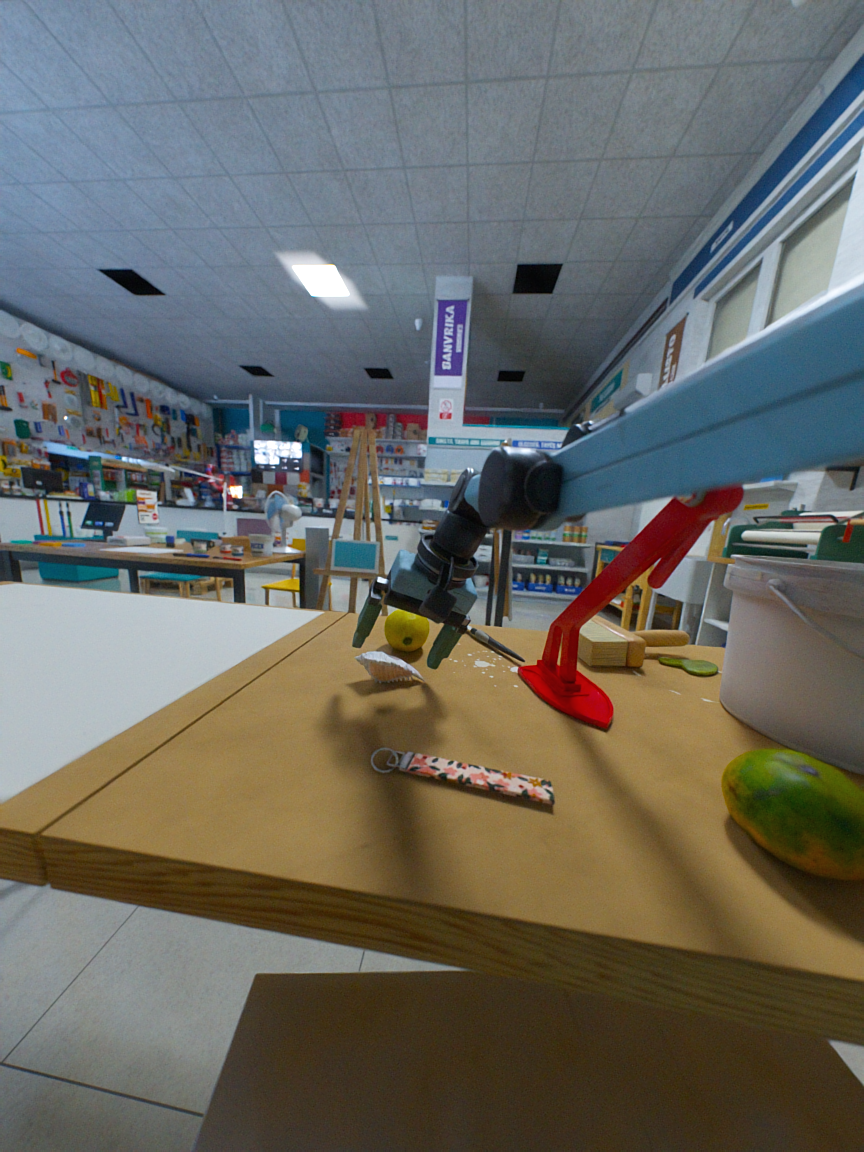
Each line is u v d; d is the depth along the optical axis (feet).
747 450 0.372
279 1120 0.751
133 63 8.402
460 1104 0.787
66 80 8.829
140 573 16.394
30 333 19.512
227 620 2.156
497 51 7.779
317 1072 0.819
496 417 33.032
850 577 1.012
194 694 1.281
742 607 1.329
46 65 8.549
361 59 8.061
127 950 2.551
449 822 0.802
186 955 2.544
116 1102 1.902
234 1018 2.245
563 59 7.840
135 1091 1.942
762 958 0.578
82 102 9.295
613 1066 0.857
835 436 0.303
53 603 2.277
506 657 1.841
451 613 1.258
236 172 10.951
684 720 1.319
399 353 22.147
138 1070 2.014
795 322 0.420
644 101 8.507
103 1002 2.279
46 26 7.842
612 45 7.566
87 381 22.454
